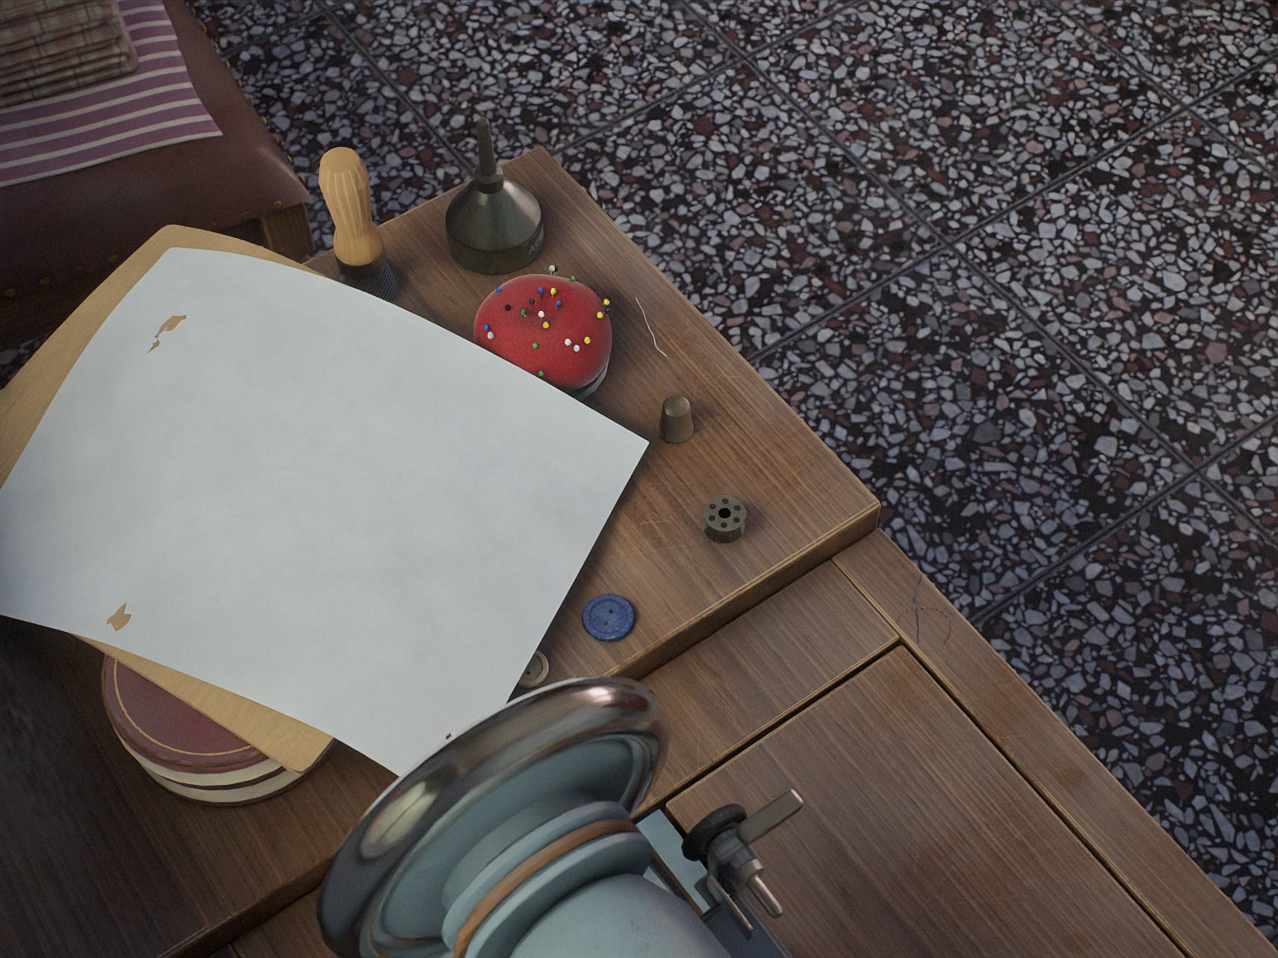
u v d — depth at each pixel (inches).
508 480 30.24
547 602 29.10
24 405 31.36
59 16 52.52
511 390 31.08
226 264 32.10
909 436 69.66
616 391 32.63
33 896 26.83
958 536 66.83
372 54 83.14
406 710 26.94
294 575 27.95
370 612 27.73
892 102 81.08
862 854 28.02
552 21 84.51
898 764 28.95
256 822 27.54
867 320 73.25
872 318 73.31
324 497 29.00
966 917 27.39
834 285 74.41
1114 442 69.45
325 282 31.55
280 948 27.13
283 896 27.26
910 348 72.34
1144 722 62.13
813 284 74.45
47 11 52.30
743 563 30.37
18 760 28.19
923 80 81.96
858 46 83.38
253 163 53.22
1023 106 80.90
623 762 21.37
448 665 27.66
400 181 78.14
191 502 28.76
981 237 76.03
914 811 28.45
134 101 54.31
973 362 71.89
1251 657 63.68
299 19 84.65
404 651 27.47
